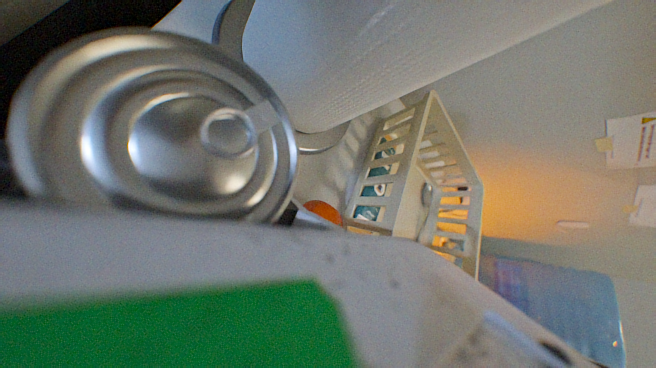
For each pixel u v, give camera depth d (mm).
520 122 345
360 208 209
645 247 521
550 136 348
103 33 50
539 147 375
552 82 278
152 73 59
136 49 57
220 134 70
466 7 61
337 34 84
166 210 59
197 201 64
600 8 206
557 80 273
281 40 103
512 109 331
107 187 52
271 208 79
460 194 313
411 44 76
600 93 269
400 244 76
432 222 317
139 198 55
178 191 61
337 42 86
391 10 69
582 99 282
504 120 353
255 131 76
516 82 294
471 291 62
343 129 205
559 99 293
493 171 477
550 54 252
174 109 62
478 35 69
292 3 89
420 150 281
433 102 216
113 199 52
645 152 314
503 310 58
